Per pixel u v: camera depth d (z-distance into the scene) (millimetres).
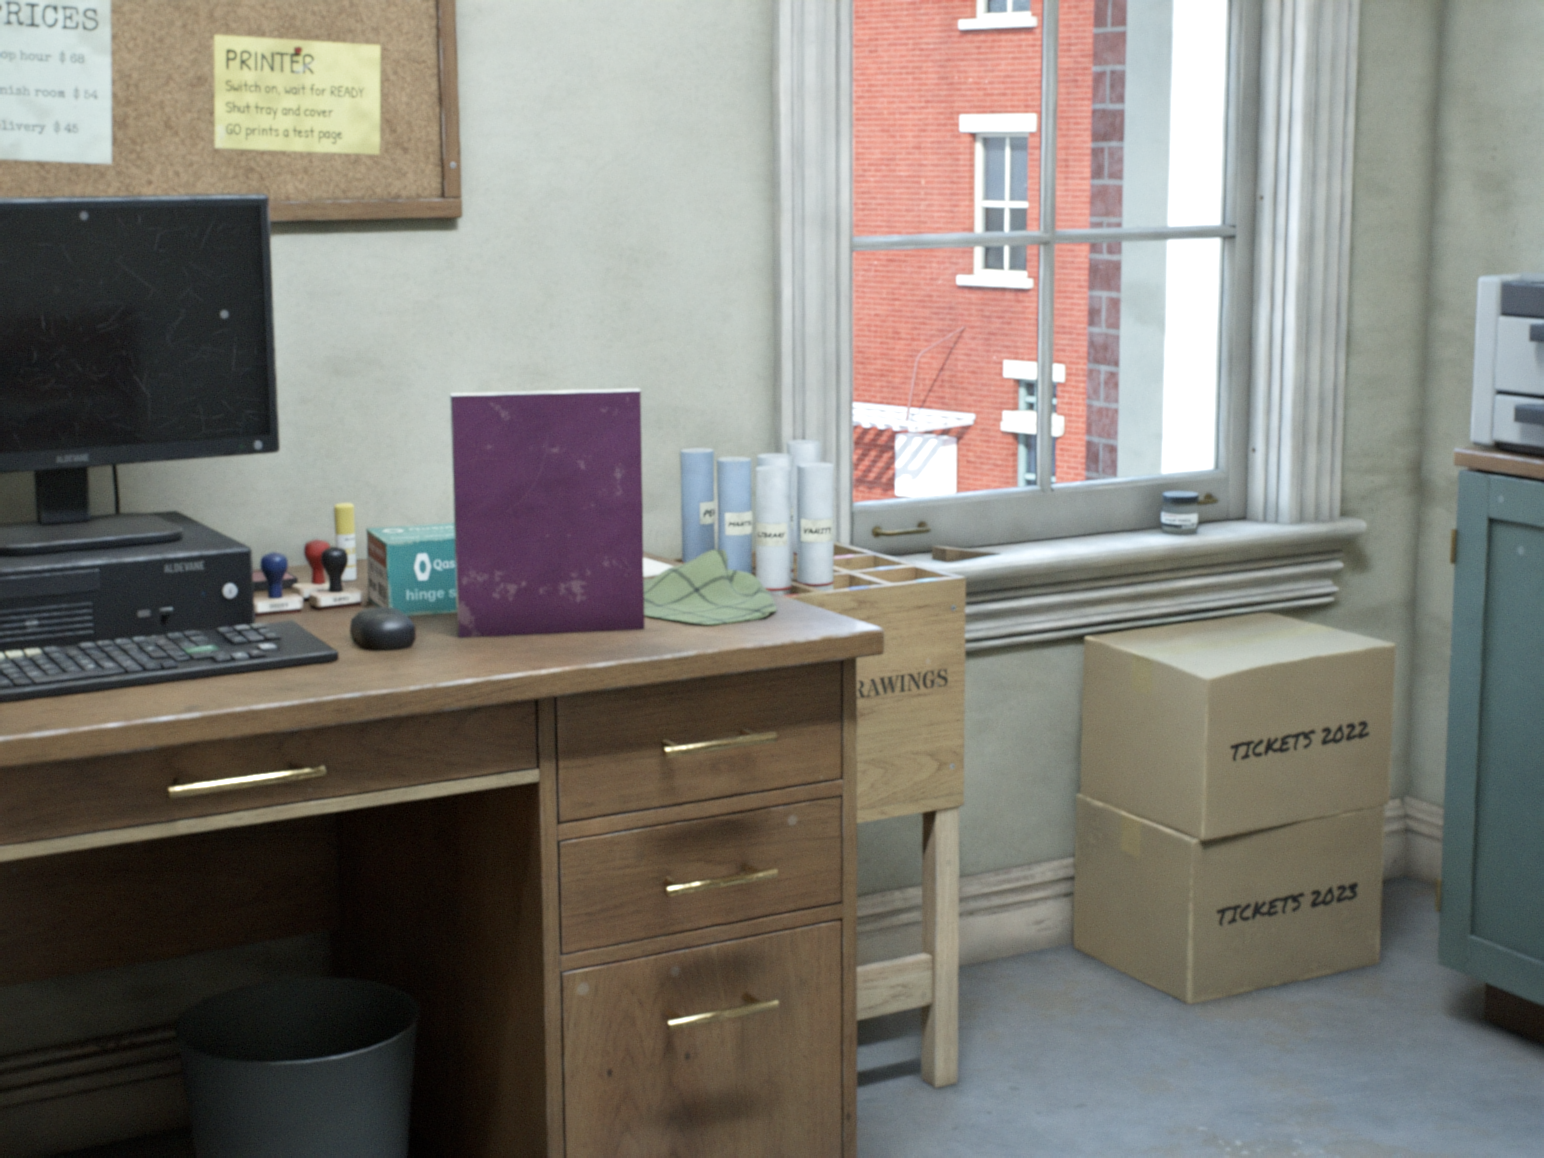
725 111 3502
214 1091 2718
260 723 2466
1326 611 4218
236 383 2925
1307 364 4093
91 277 2819
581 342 3445
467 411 2737
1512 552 3439
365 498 3322
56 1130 3219
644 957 2766
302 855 3259
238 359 2922
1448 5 4125
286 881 3254
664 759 2738
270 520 3261
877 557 3474
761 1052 2862
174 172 3117
